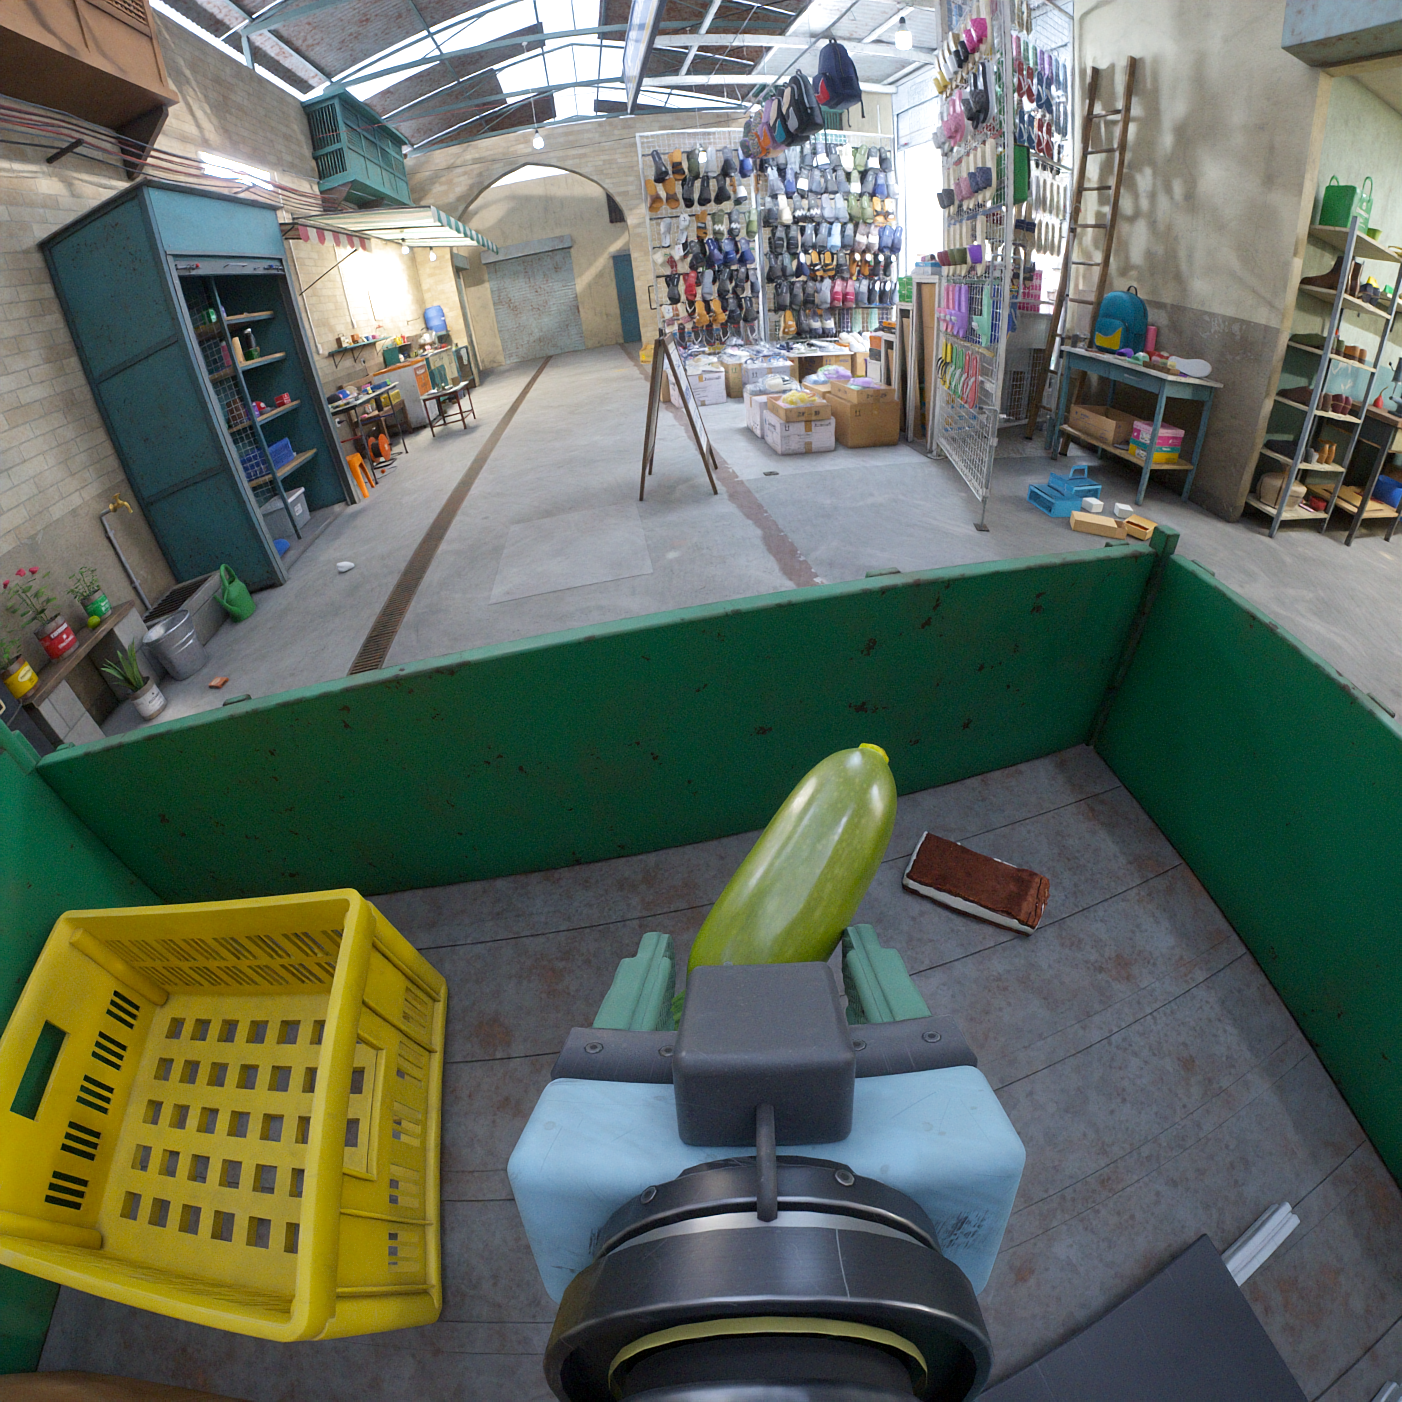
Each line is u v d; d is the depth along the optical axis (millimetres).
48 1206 198
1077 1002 396
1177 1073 323
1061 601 469
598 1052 116
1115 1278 221
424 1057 387
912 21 2445
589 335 12044
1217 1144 267
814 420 3311
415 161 6313
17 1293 151
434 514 3303
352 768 440
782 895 195
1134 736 538
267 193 3001
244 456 3139
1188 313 2212
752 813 567
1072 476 2689
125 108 1355
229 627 2481
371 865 521
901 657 474
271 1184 307
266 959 400
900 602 438
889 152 4356
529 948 501
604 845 557
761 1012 97
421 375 6017
